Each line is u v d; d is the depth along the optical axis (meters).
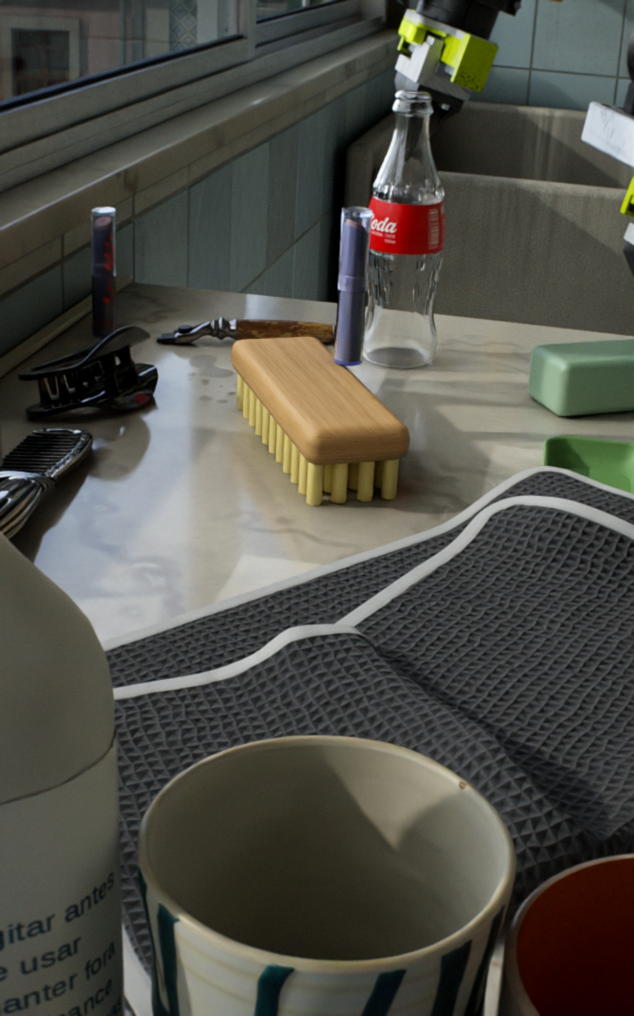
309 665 0.510
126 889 0.406
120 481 0.701
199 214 1.260
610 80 2.303
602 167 2.320
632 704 0.518
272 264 1.583
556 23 2.283
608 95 2.313
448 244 1.867
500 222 1.841
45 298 0.926
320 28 2.002
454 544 0.640
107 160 1.038
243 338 0.922
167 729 0.486
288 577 0.613
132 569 0.612
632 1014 0.338
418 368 0.898
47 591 0.260
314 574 0.610
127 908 0.398
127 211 1.066
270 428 0.742
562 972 0.325
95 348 0.769
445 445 0.773
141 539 0.641
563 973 0.326
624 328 1.865
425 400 0.841
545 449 0.726
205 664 0.534
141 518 0.662
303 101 1.570
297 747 0.320
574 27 2.280
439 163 2.373
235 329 0.918
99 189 0.963
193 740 0.481
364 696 0.493
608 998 0.335
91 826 0.270
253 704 0.502
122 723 0.488
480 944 0.266
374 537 0.657
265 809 0.322
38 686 0.250
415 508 0.691
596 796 0.458
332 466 0.696
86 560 0.618
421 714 0.477
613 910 0.322
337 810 0.325
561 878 0.307
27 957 0.269
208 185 1.276
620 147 0.777
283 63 1.645
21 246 0.844
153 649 0.543
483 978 0.283
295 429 0.684
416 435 0.785
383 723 0.479
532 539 0.629
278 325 0.923
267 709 0.499
